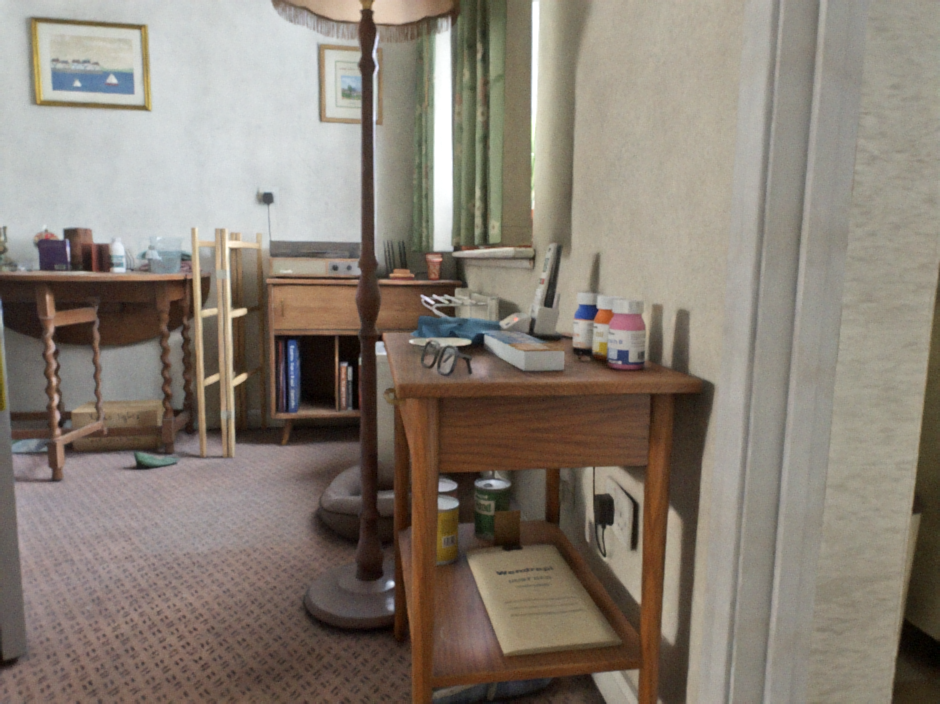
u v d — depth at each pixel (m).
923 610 1.316
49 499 2.217
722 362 0.836
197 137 2.994
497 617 1.035
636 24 1.125
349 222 3.153
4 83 2.842
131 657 1.354
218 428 3.166
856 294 0.800
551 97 1.629
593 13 1.332
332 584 1.574
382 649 1.396
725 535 0.835
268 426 3.203
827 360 0.803
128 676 1.293
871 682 0.881
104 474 2.478
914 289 0.813
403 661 1.356
